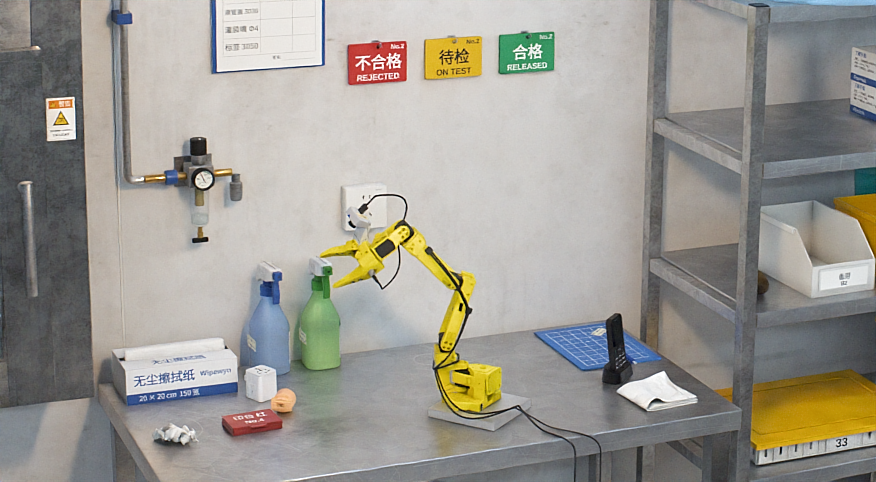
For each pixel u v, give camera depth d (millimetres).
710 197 4399
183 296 3872
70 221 3479
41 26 3390
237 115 3856
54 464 3807
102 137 3736
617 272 4324
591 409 3786
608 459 4309
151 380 3702
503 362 4017
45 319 3455
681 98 4317
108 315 3806
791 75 4437
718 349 4486
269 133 3893
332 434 3608
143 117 3767
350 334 4056
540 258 4229
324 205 3976
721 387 4510
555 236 4236
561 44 4157
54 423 3792
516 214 4183
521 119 4146
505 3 4079
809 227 4266
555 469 4346
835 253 4194
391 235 3635
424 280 4112
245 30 3816
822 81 4478
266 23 3834
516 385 3894
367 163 4003
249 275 3929
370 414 3713
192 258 3866
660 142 4202
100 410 3832
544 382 3917
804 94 4463
